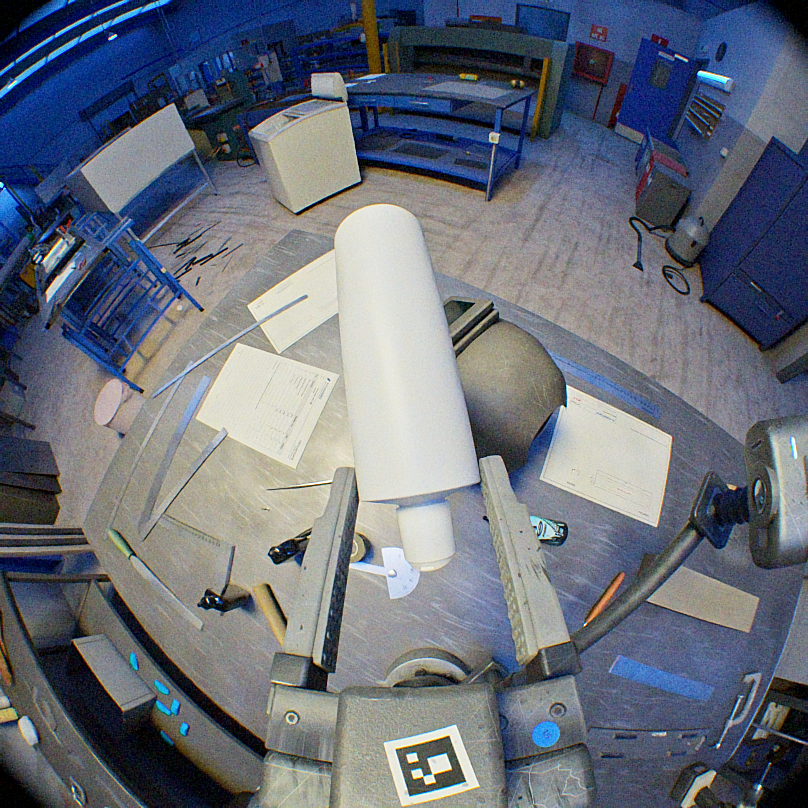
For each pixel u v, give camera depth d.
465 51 2.462
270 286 0.739
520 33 1.793
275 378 0.630
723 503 0.170
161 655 1.065
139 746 0.588
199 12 4.146
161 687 0.786
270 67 2.183
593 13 1.639
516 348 0.368
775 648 0.254
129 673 0.775
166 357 1.826
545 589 0.085
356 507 0.143
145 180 1.843
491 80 2.696
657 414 0.549
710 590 0.358
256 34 4.779
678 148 2.091
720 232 1.537
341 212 2.266
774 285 1.118
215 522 0.520
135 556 0.487
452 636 0.430
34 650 0.348
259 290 0.738
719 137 1.137
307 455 0.565
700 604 0.352
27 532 0.734
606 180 2.491
